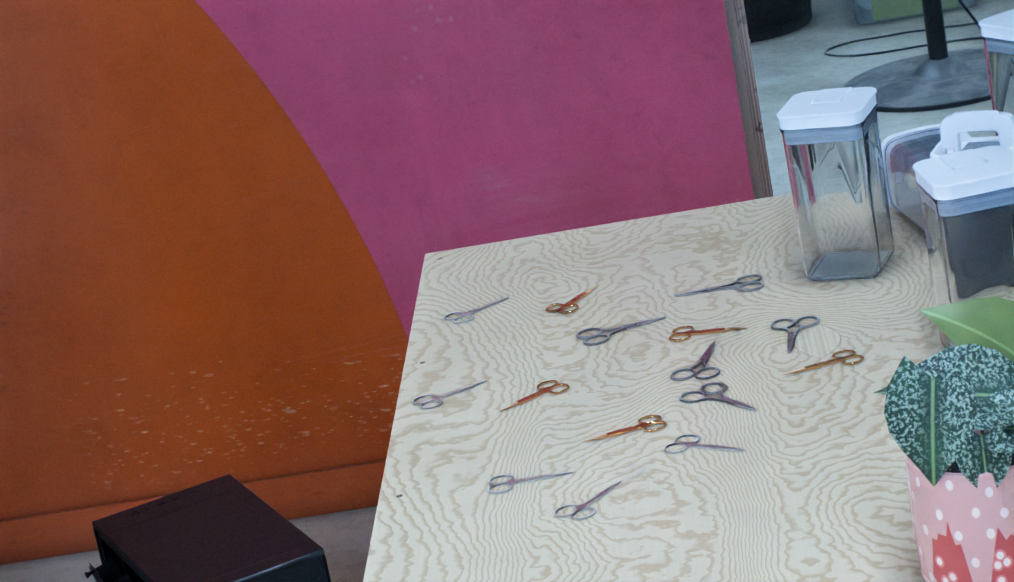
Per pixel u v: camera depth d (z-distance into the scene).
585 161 4.812
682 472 2.589
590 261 3.286
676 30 4.727
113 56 4.770
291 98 4.787
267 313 4.924
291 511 5.043
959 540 2.193
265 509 3.889
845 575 2.303
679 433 2.688
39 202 4.864
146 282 4.910
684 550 2.414
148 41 4.759
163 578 3.711
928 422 2.172
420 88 4.775
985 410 2.178
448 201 4.844
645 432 2.707
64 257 4.898
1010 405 2.185
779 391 2.749
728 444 2.636
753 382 2.787
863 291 2.996
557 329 3.063
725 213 3.374
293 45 4.755
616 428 2.733
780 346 2.875
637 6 4.715
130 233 4.880
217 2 4.732
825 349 2.842
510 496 2.610
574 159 4.811
